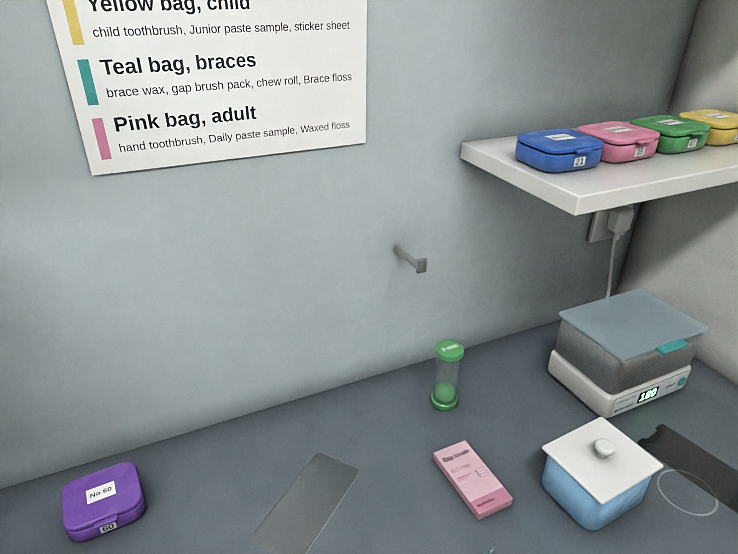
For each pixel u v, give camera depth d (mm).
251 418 751
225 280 644
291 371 755
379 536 596
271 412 762
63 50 468
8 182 499
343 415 758
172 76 514
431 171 699
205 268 625
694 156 652
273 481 659
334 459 689
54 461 658
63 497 601
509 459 693
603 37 718
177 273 613
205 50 516
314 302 716
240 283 654
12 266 534
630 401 756
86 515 582
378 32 583
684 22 768
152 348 644
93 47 477
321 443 713
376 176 667
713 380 832
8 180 498
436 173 704
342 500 636
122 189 545
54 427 637
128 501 598
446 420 752
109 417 663
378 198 683
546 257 877
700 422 754
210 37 513
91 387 633
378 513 622
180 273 615
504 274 852
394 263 744
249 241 633
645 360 722
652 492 651
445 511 625
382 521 613
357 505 631
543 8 658
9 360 576
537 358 875
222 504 630
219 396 721
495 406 777
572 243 889
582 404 783
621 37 731
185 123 539
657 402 788
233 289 654
